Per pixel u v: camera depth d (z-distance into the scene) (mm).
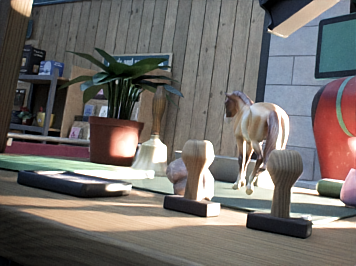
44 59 4464
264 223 351
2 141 913
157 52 3841
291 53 3144
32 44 4828
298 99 3050
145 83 995
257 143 594
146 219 343
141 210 383
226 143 3298
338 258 285
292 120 3046
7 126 921
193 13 3703
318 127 1011
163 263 240
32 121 4176
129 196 465
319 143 1029
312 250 300
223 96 3389
